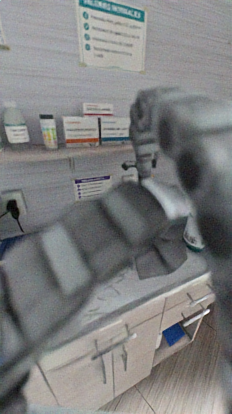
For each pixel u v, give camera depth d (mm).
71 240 189
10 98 564
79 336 448
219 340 1113
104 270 173
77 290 170
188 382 936
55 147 572
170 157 234
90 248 185
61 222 202
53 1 511
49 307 161
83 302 188
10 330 163
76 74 611
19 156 483
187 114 199
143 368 811
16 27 502
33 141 643
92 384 644
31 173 688
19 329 167
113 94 690
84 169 772
